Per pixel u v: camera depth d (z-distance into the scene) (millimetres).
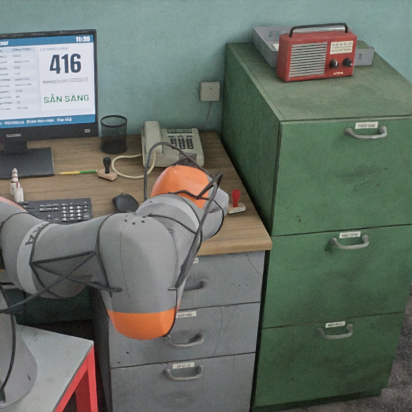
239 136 2397
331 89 2185
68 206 2134
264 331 2323
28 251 1385
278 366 2411
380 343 2459
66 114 2308
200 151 2394
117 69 2449
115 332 2117
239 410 2377
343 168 2088
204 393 2307
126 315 1312
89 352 1840
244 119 2324
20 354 1675
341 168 2087
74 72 2247
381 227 2220
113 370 2186
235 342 2229
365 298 2345
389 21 2563
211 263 2068
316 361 2436
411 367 2761
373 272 2299
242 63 2326
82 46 2213
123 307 1306
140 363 2193
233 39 2481
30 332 1865
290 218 2134
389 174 2131
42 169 2312
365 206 2168
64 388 1709
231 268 2091
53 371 1754
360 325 2398
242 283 2124
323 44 2205
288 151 2024
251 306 2173
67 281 1373
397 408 2582
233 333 2210
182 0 2379
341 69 2257
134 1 2349
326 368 2462
